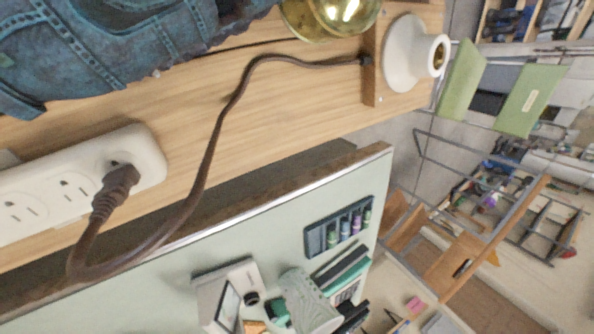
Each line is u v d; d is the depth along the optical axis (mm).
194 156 177
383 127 1393
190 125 163
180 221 70
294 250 293
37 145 113
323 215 282
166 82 137
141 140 125
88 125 124
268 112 191
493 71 1264
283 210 239
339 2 113
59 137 118
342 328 493
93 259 210
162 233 64
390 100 232
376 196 330
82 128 123
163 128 153
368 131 1336
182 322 261
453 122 1951
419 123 1608
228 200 274
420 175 2125
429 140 1847
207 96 158
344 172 262
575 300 1677
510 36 1311
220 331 193
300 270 319
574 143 3962
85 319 178
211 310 188
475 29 1381
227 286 216
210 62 146
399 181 1918
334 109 226
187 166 179
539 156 3224
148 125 146
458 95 888
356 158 275
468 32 1354
